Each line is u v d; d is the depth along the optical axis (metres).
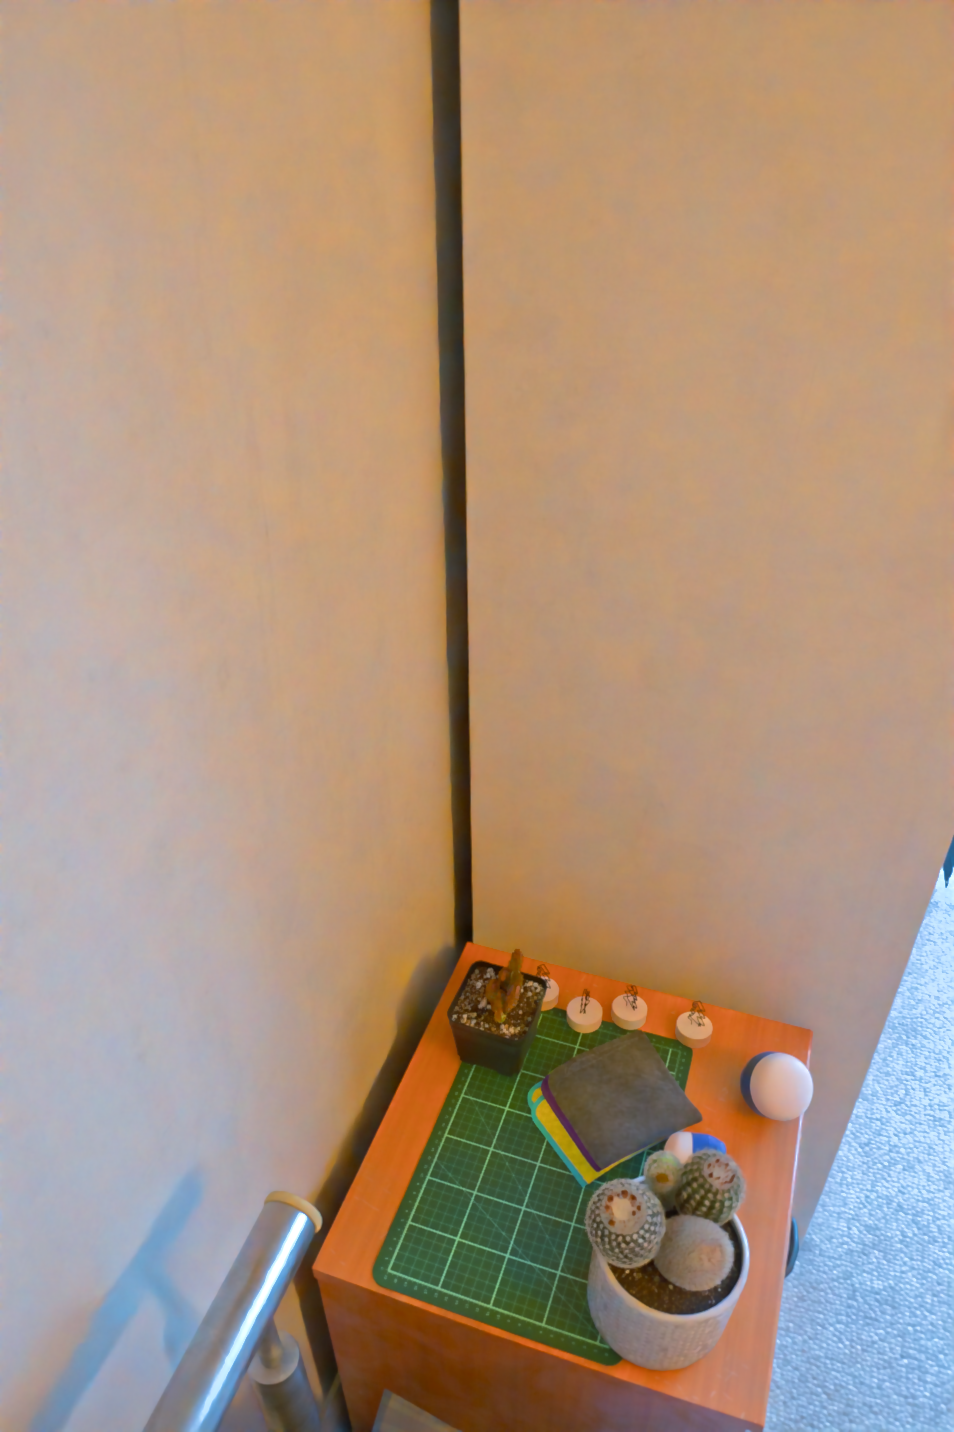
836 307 0.771
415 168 0.800
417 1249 0.945
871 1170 1.573
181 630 0.614
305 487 0.730
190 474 0.592
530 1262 0.934
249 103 0.573
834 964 1.137
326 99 0.652
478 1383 0.968
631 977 1.260
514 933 1.288
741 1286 0.809
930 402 0.785
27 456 0.465
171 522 0.583
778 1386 1.317
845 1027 1.185
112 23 0.457
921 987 1.870
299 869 0.843
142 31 0.477
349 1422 1.242
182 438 0.578
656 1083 1.063
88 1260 0.637
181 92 0.515
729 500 0.885
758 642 0.951
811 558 0.889
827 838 1.046
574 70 0.741
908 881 1.042
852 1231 1.492
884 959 1.109
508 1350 0.901
